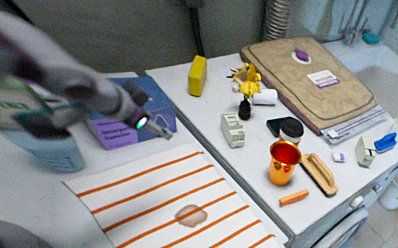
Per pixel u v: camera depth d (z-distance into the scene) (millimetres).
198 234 652
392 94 1840
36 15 785
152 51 936
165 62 987
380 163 992
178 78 860
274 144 731
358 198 955
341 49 1512
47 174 609
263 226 717
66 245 556
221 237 667
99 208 605
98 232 584
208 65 932
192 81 804
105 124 625
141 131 692
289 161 791
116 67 905
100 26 833
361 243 2033
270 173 770
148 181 671
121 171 658
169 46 959
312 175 830
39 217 567
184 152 740
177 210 662
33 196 583
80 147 657
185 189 694
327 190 813
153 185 670
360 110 1023
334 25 1465
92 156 656
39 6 780
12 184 585
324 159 908
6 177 588
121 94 388
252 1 1050
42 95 677
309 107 923
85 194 609
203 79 850
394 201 2161
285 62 990
